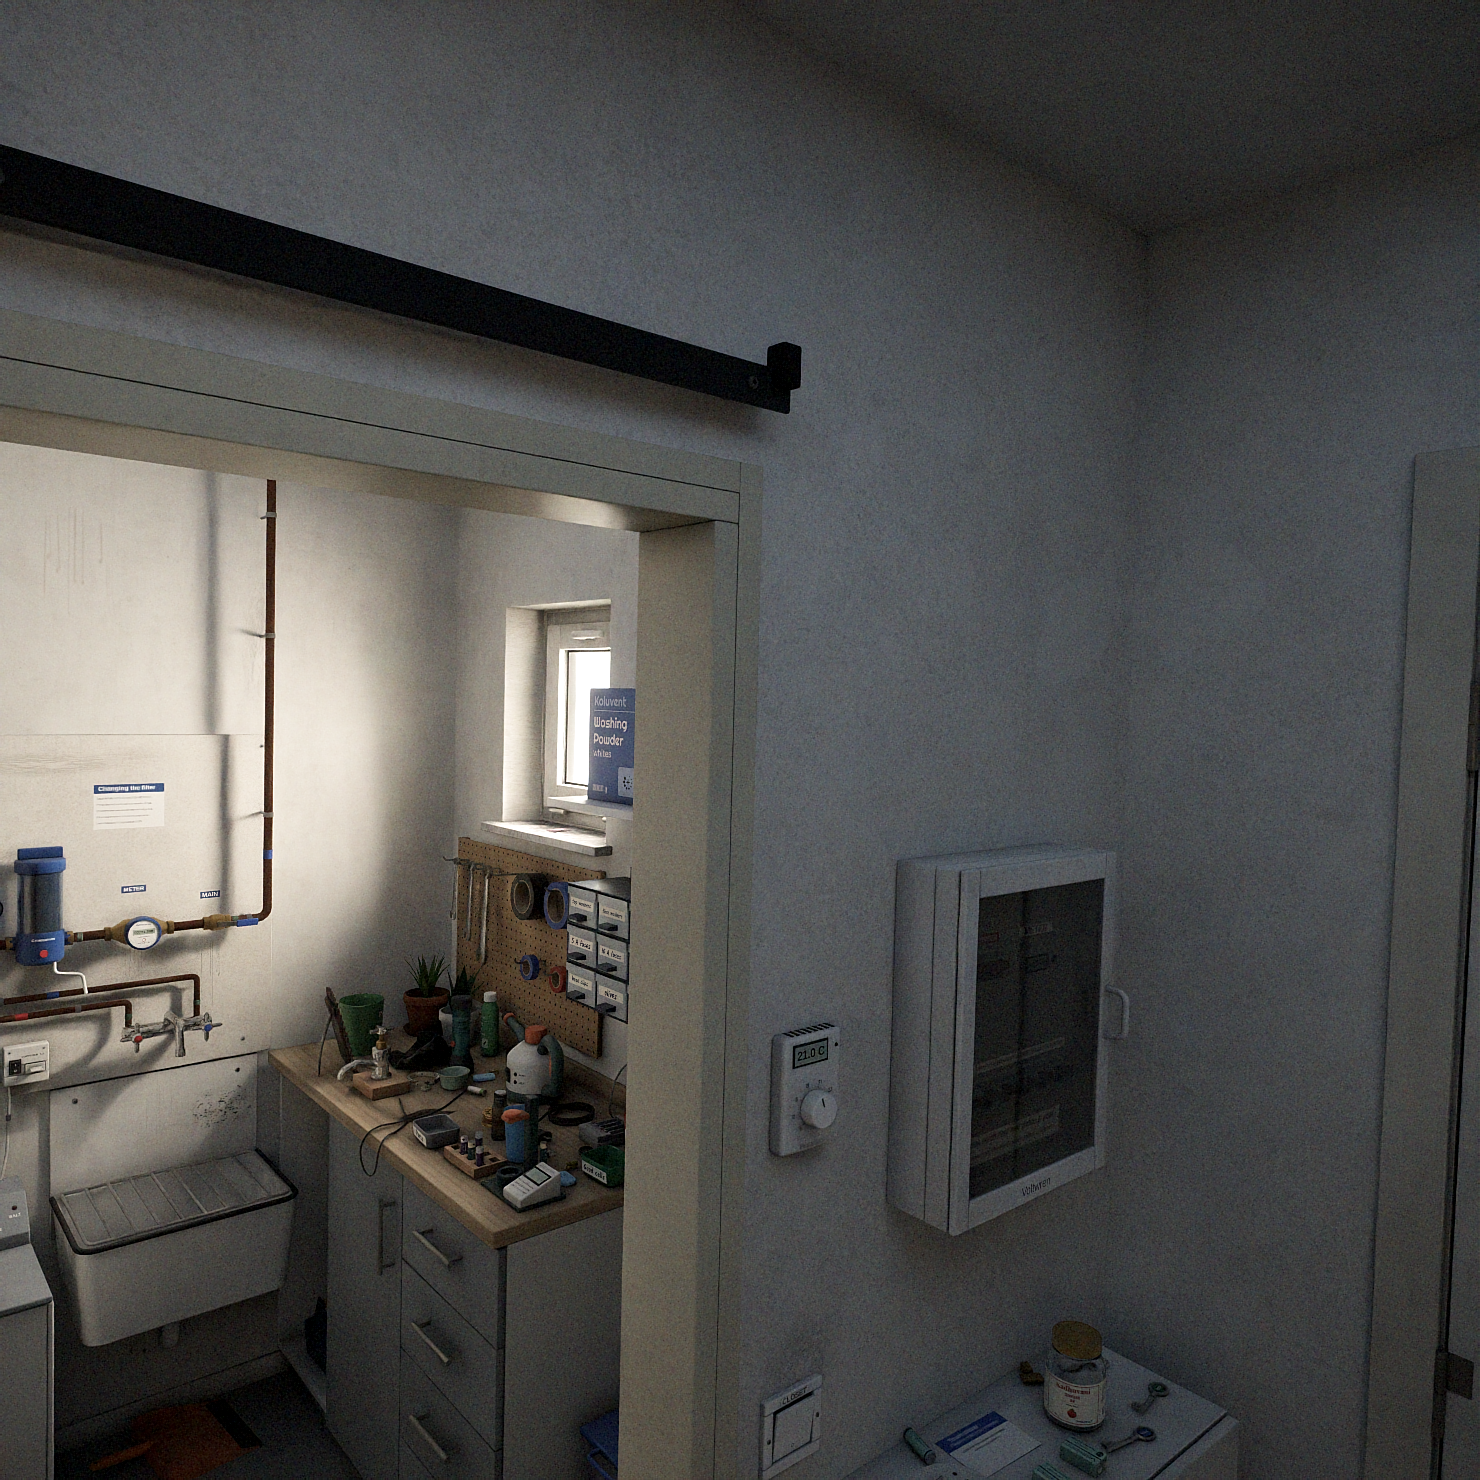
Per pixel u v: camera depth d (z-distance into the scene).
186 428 0.752
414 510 3.066
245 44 0.769
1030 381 1.381
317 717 2.919
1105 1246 1.596
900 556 1.238
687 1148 1.095
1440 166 1.269
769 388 1.044
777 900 1.139
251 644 2.802
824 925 1.186
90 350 0.713
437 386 0.872
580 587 2.666
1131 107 1.211
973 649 1.331
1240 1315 1.453
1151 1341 1.549
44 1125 2.554
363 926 3.027
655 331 1.006
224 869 2.768
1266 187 1.388
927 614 1.273
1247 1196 1.445
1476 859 1.246
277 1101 2.898
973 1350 1.398
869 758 1.220
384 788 3.048
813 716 1.160
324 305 0.812
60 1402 2.602
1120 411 1.518
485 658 3.035
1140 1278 1.561
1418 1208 1.280
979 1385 1.410
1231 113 1.218
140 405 0.733
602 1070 2.604
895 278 1.211
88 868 2.572
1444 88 1.158
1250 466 1.437
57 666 2.528
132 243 0.693
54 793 2.520
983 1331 1.410
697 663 1.079
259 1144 2.873
